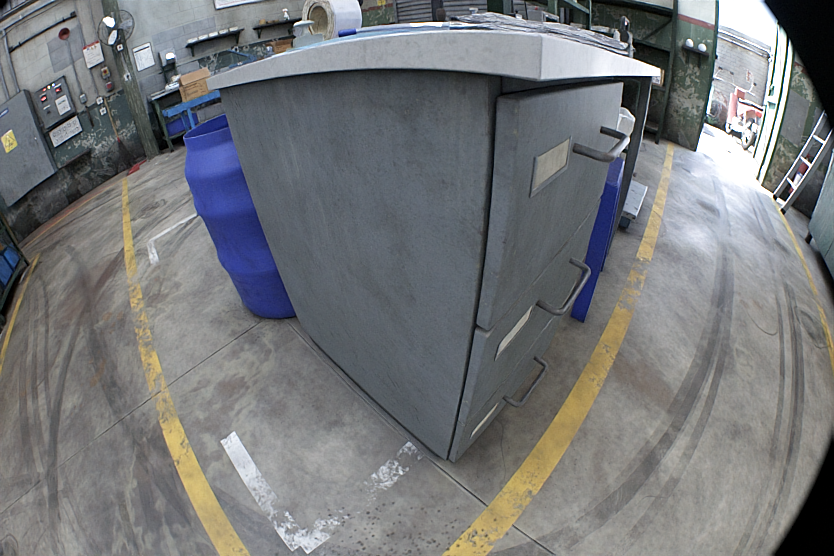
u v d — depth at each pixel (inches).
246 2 134.12
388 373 21.74
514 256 9.86
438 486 24.09
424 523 21.76
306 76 10.87
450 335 13.26
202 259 53.79
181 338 39.62
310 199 16.45
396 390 22.50
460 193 8.85
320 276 21.56
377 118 9.56
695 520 14.92
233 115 18.79
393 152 9.95
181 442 28.06
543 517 20.34
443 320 13.07
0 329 44.91
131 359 37.17
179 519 21.62
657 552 14.47
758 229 45.09
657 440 22.33
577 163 11.13
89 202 108.47
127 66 100.20
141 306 45.82
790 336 23.68
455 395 15.88
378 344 20.13
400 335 16.96
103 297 49.40
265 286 36.57
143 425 29.39
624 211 45.36
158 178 103.37
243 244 32.42
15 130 72.82
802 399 16.36
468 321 11.81
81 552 15.94
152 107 131.93
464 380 14.81
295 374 34.27
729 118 114.32
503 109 6.48
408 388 20.44
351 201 13.51
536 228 10.35
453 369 14.60
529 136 7.13
